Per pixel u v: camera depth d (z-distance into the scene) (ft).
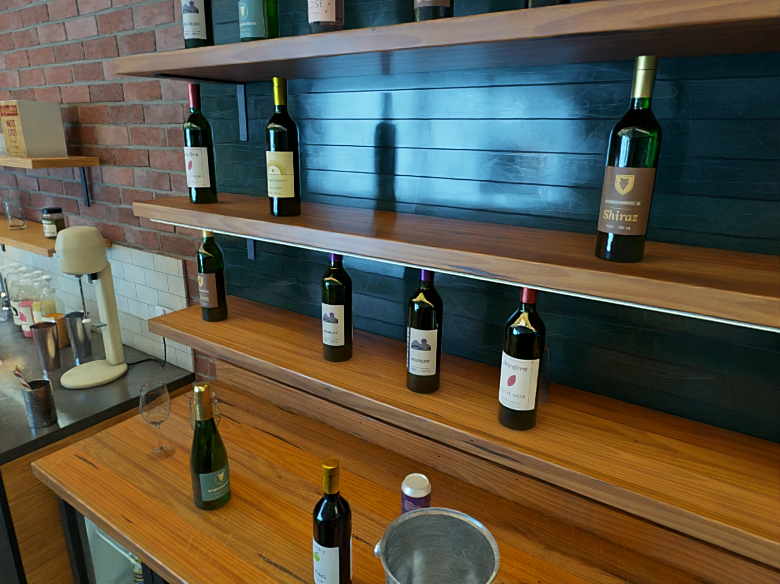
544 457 2.913
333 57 3.128
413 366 3.558
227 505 4.110
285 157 3.778
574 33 2.308
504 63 3.278
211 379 6.376
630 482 2.714
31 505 5.146
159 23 5.396
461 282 4.052
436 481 4.431
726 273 2.476
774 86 2.725
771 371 3.028
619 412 3.399
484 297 3.969
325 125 4.444
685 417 3.353
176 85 5.470
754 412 3.125
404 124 4.012
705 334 3.177
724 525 2.432
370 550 3.690
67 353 6.985
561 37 2.374
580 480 2.790
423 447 4.610
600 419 3.312
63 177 7.281
